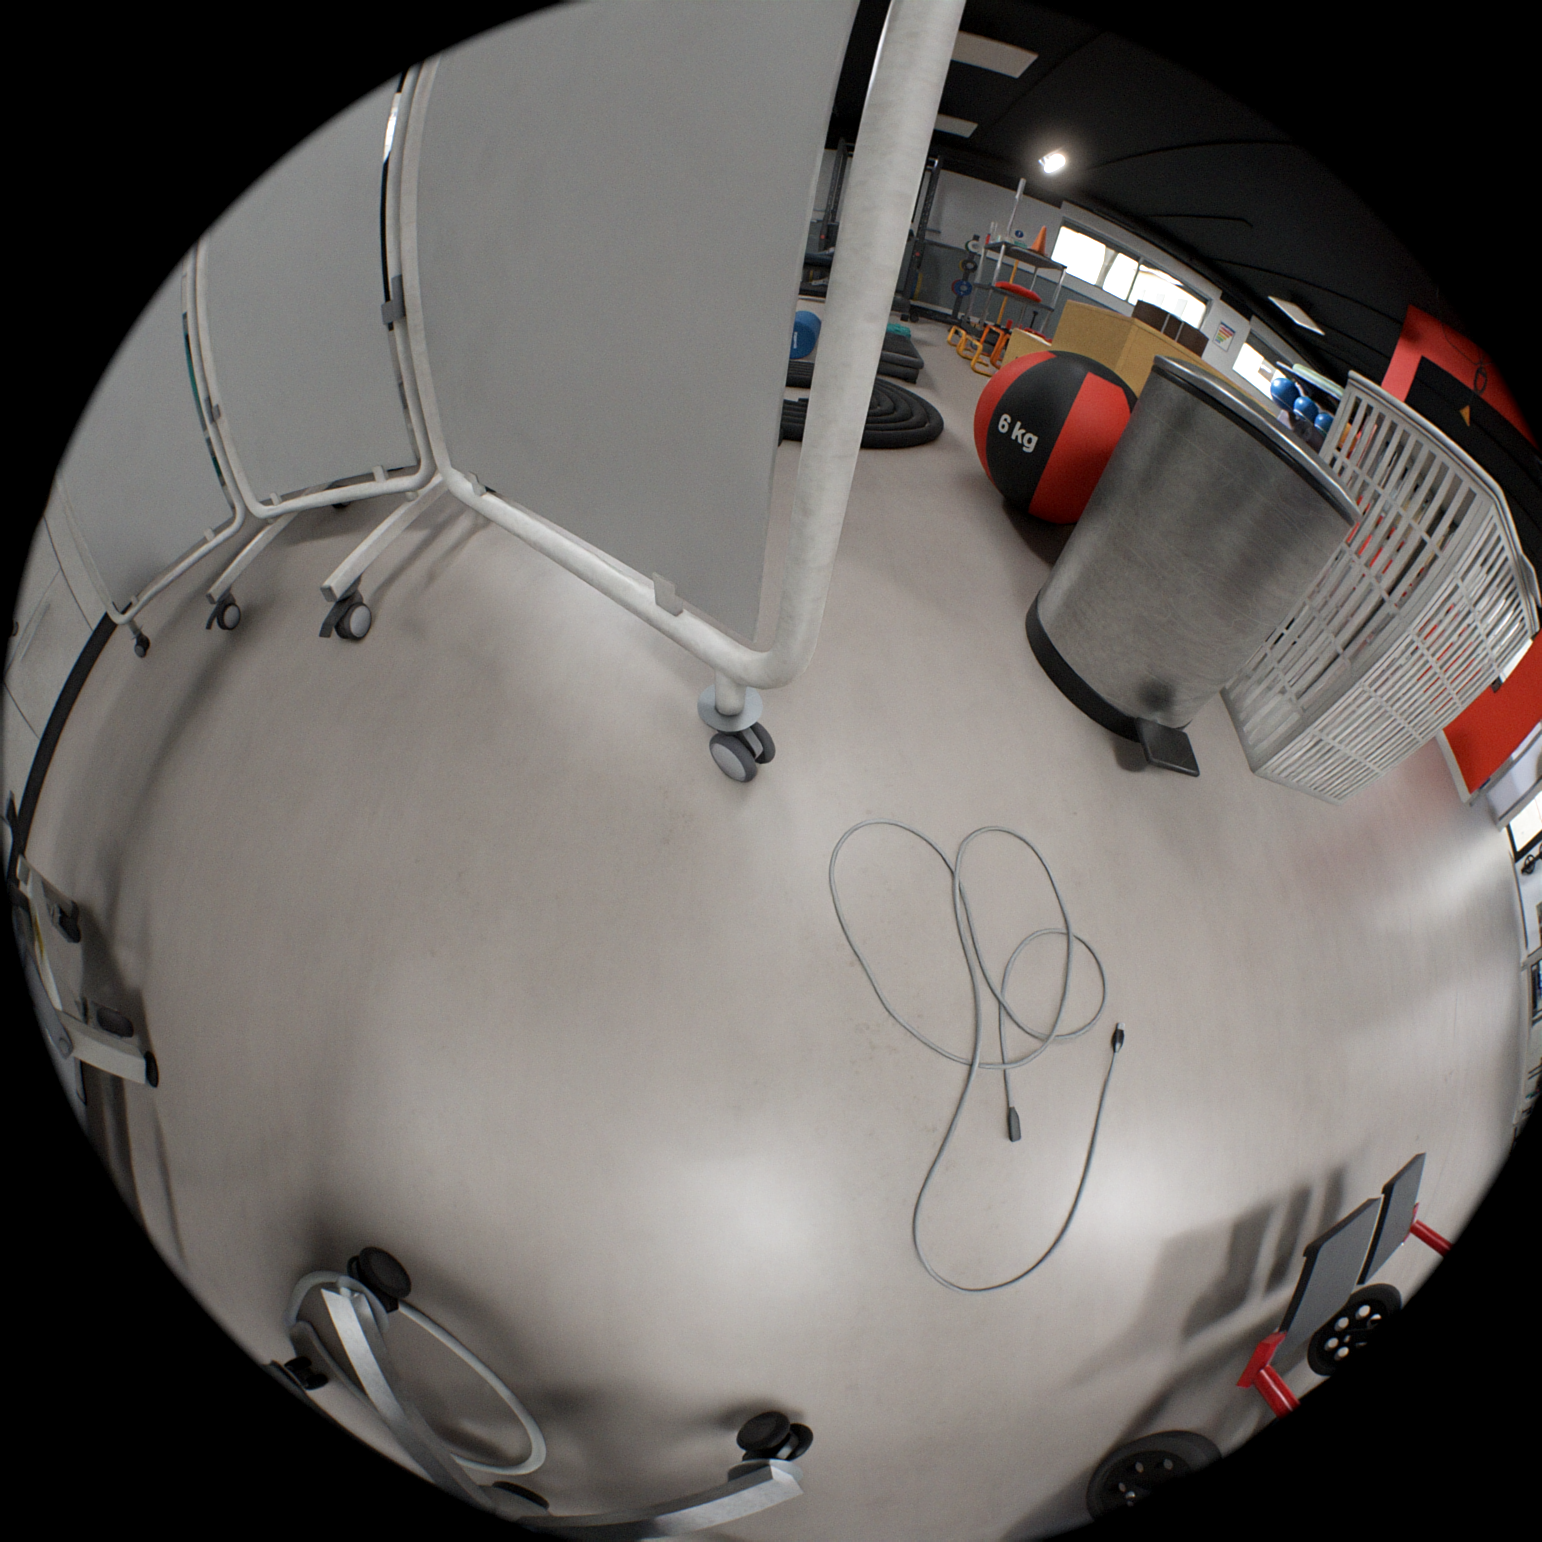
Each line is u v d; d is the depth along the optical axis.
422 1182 0.210
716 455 0.226
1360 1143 0.230
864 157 0.073
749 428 0.203
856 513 0.718
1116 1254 0.229
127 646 0.369
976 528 0.757
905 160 0.071
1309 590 0.424
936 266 4.126
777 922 0.375
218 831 0.296
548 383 0.251
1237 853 0.473
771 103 0.061
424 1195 0.204
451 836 0.367
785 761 0.454
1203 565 0.345
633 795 0.415
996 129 1.539
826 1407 0.149
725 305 0.156
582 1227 0.226
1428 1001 0.350
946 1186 0.275
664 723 0.459
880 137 0.063
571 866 0.374
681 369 0.195
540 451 0.312
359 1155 0.201
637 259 0.151
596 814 0.401
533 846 0.377
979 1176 0.280
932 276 4.273
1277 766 0.577
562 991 0.321
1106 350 0.778
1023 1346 0.181
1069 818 0.464
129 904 0.183
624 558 0.342
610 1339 0.171
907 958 0.372
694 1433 0.117
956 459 0.940
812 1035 0.332
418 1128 0.234
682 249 0.139
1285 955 0.401
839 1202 0.265
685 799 0.420
